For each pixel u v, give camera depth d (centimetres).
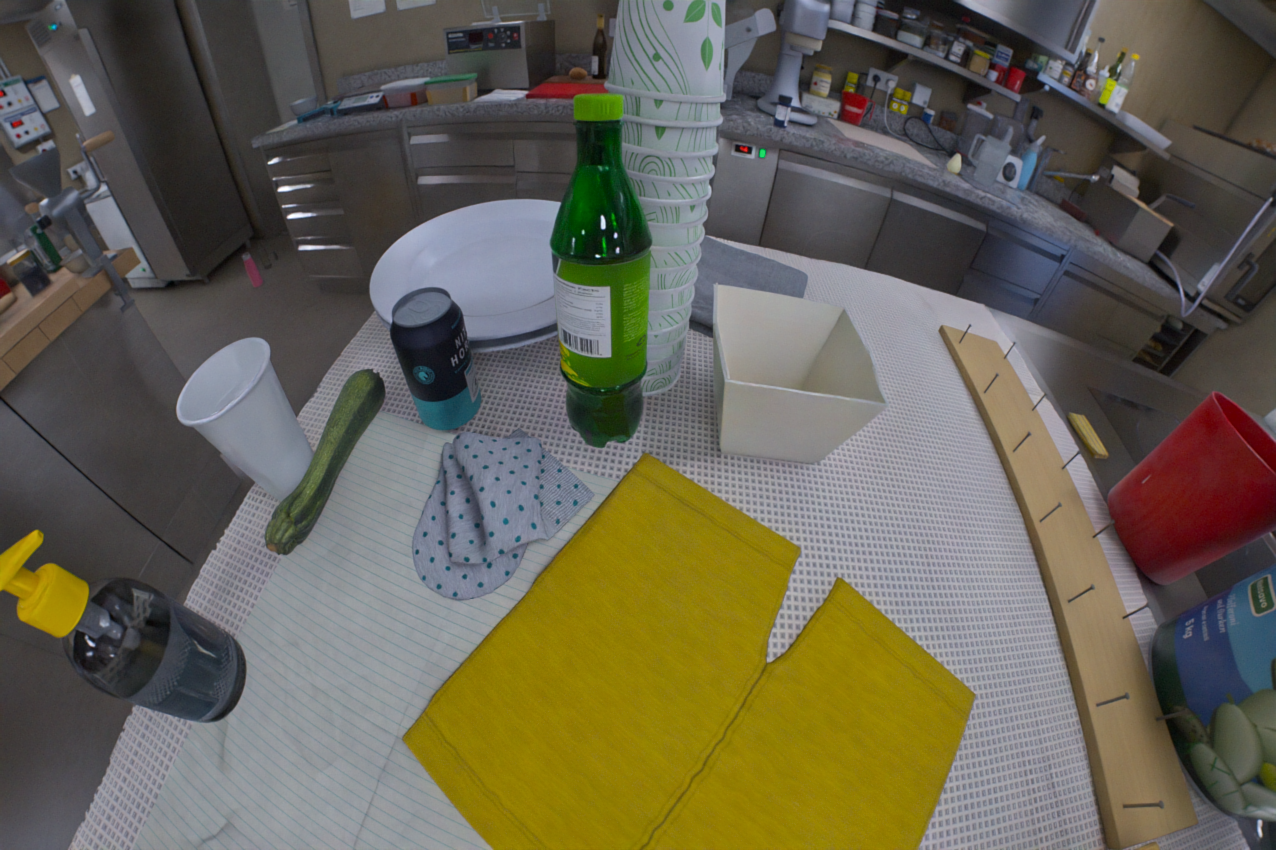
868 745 19.6
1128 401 43.9
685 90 20.5
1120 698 15.8
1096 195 132.4
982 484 32.7
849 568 27.8
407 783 18.0
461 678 22.0
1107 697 17.7
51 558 54.1
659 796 18.5
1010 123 140.5
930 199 127.1
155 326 190.1
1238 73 70.8
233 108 188.9
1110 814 12.8
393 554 27.1
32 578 8.7
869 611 25.2
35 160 38.8
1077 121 124.6
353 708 20.2
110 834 11.0
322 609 23.8
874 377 28.2
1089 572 24.7
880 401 26.7
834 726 20.6
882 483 32.9
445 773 18.4
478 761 19.0
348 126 132.7
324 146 144.3
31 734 52.9
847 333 32.8
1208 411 19.4
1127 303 121.6
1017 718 19.4
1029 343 50.5
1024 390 40.5
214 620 21.7
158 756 14.9
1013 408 38.1
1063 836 13.4
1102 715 17.0
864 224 139.2
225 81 175.0
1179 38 77.1
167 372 91.2
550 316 37.8
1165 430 40.0
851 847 15.8
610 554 27.8
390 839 15.8
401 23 157.8
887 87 150.1
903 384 41.1
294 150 145.2
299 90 216.7
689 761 19.7
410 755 19.0
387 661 22.4
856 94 151.7
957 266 139.8
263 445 23.9
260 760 16.8
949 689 21.1
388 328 38.2
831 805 17.6
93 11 89.1
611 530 28.9
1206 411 19.6
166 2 122.3
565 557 27.5
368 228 170.9
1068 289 128.7
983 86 125.8
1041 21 86.4
